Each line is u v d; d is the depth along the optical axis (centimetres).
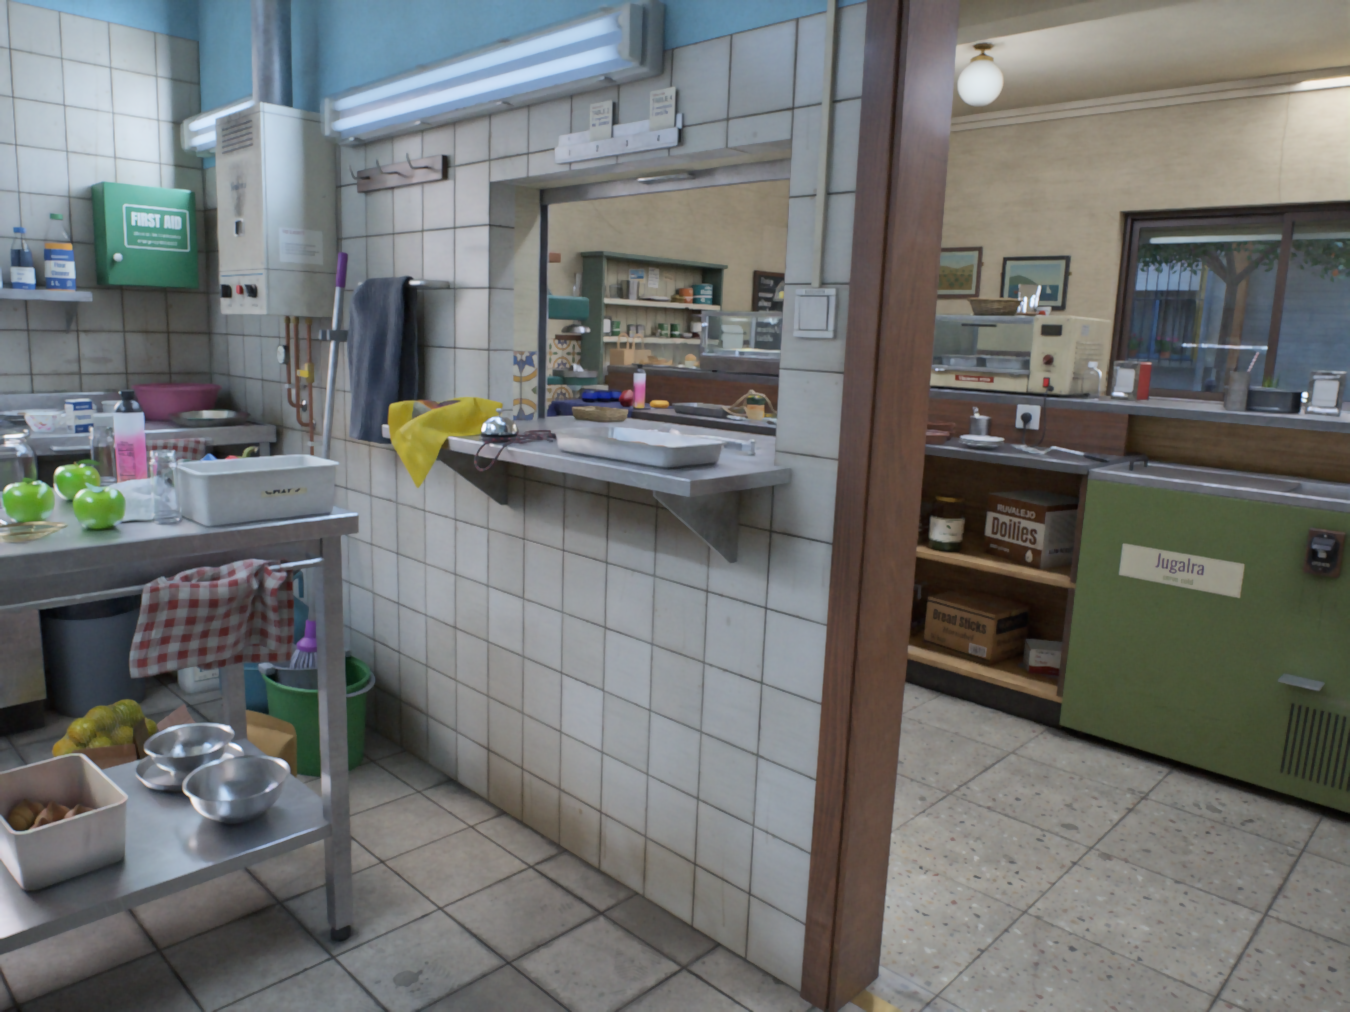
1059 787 273.8
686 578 193.7
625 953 193.8
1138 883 225.0
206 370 358.7
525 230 235.7
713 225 717.0
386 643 284.8
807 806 177.6
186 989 177.4
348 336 258.2
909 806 259.9
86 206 321.7
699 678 194.0
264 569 162.7
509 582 237.1
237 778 197.0
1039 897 218.3
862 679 166.2
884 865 183.1
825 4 157.2
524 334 240.2
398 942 194.3
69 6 308.8
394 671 283.2
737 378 440.1
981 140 701.8
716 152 180.1
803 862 179.7
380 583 283.6
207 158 343.1
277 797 188.9
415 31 241.7
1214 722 278.2
